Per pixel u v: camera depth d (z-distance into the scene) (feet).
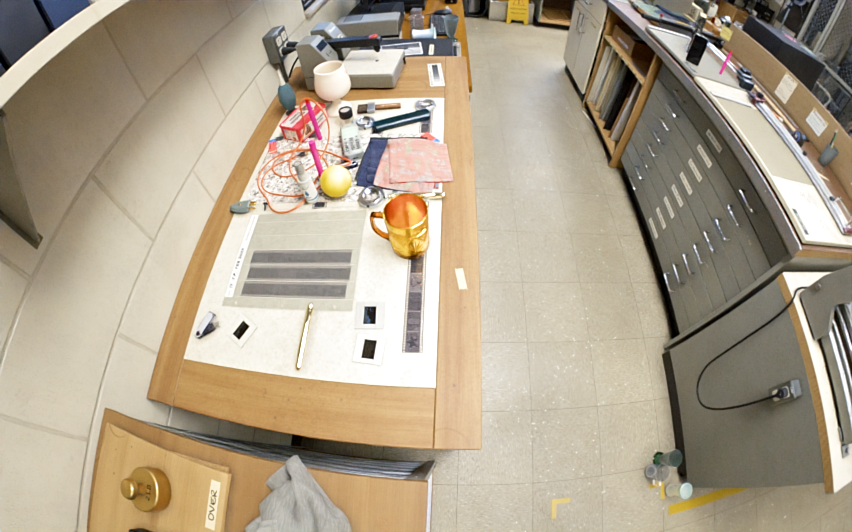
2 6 0.250
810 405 1.714
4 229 0.750
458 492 3.743
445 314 1.929
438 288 2.018
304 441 4.113
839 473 1.202
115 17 1.145
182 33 1.756
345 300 1.995
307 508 1.070
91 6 0.522
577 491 3.623
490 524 3.493
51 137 0.956
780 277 2.323
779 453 1.933
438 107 2.992
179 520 0.991
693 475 3.187
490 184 6.433
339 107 2.969
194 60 1.964
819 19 4.300
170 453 1.155
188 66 1.916
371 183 2.469
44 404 0.896
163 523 0.970
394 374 1.756
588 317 4.938
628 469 3.690
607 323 4.864
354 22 4.309
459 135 2.756
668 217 4.712
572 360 4.601
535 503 3.597
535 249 5.625
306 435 1.581
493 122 7.494
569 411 4.217
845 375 1.484
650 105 4.940
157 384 1.691
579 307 5.034
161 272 1.900
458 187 2.436
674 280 4.540
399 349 1.829
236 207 2.365
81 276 1.233
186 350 1.823
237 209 2.362
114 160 1.418
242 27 2.473
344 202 2.403
